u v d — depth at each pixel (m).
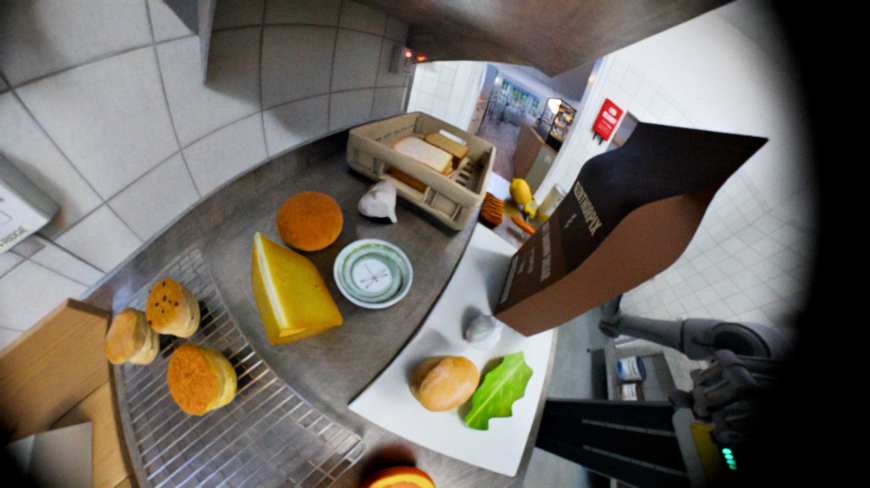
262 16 0.119
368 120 0.467
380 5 0.210
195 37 0.071
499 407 0.073
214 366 0.063
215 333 0.117
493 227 0.330
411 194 0.327
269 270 0.126
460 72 1.126
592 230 0.075
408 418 0.085
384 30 0.306
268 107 0.239
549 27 0.071
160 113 0.086
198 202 0.191
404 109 0.602
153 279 0.113
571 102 3.206
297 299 0.133
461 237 0.302
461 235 0.305
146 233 0.108
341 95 0.356
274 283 0.120
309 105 0.308
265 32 0.143
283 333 0.099
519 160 2.598
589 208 0.089
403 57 0.377
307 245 0.221
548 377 0.089
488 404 0.082
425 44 0.362
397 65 0.395
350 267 0.229
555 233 0.146
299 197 0.263
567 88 2.481
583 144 0.672
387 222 0.306
